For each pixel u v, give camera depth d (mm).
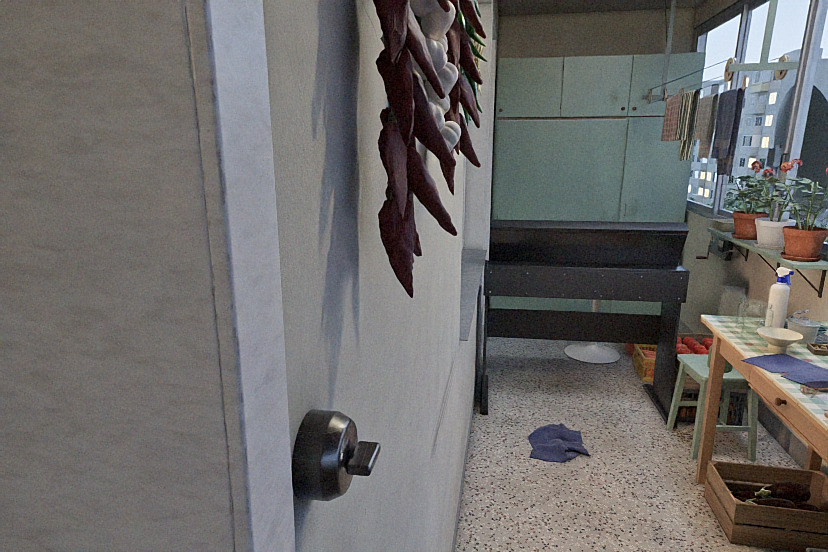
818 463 2469
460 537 2216
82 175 281
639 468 2692
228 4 269
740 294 3455
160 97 265
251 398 310
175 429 309
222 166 270
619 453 2818
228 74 271
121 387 308
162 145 271
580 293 3048
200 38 256
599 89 4377
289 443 369
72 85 271
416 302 958
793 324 2154
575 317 3372
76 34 264
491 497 2462
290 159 381
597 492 2505
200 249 281
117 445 318
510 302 4896
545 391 3505
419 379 1032
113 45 263
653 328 3329
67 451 325
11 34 269
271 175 323
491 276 3087
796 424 1787
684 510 2395
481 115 3435
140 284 291
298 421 416
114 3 258
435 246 1186
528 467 2689
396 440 823
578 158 4533
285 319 383
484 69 3370
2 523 345
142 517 328
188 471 315
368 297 616
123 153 275
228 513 317
